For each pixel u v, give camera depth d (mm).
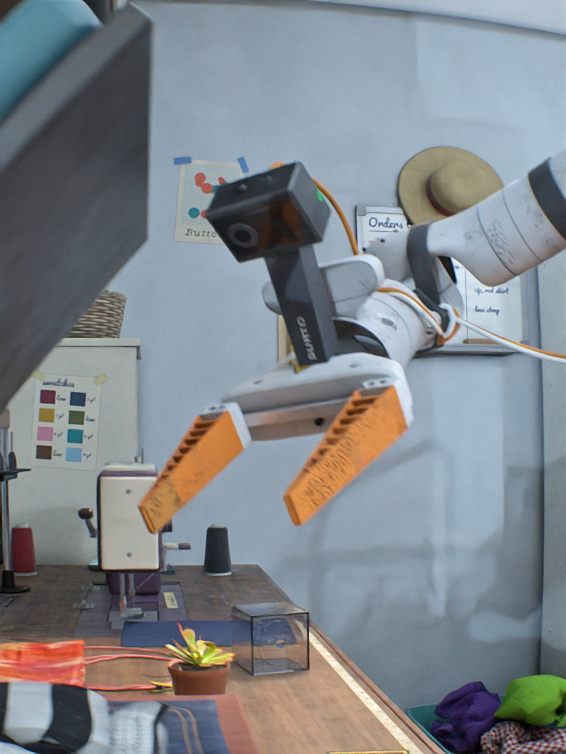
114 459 1974
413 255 689
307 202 519
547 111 2592
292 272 549
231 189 539
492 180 2517
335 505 2381
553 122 2592
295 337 564
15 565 1730
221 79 2422
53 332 422
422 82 2526
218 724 396
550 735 1912
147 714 348
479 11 2520
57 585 1626
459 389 2466
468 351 2416
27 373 438
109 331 2077
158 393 2325
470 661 2412
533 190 636
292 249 541
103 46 214
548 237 643
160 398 2325
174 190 2374
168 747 360
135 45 219
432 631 2400
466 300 2482
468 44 2565
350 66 2491
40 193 246
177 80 2400
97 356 1985
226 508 2332
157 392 2325
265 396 560
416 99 2517
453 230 679
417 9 2531
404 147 2497
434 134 2517
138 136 294
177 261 2361
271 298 606
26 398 1950
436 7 2511
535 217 638
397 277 704
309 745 732
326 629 2350
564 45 2628
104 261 407
